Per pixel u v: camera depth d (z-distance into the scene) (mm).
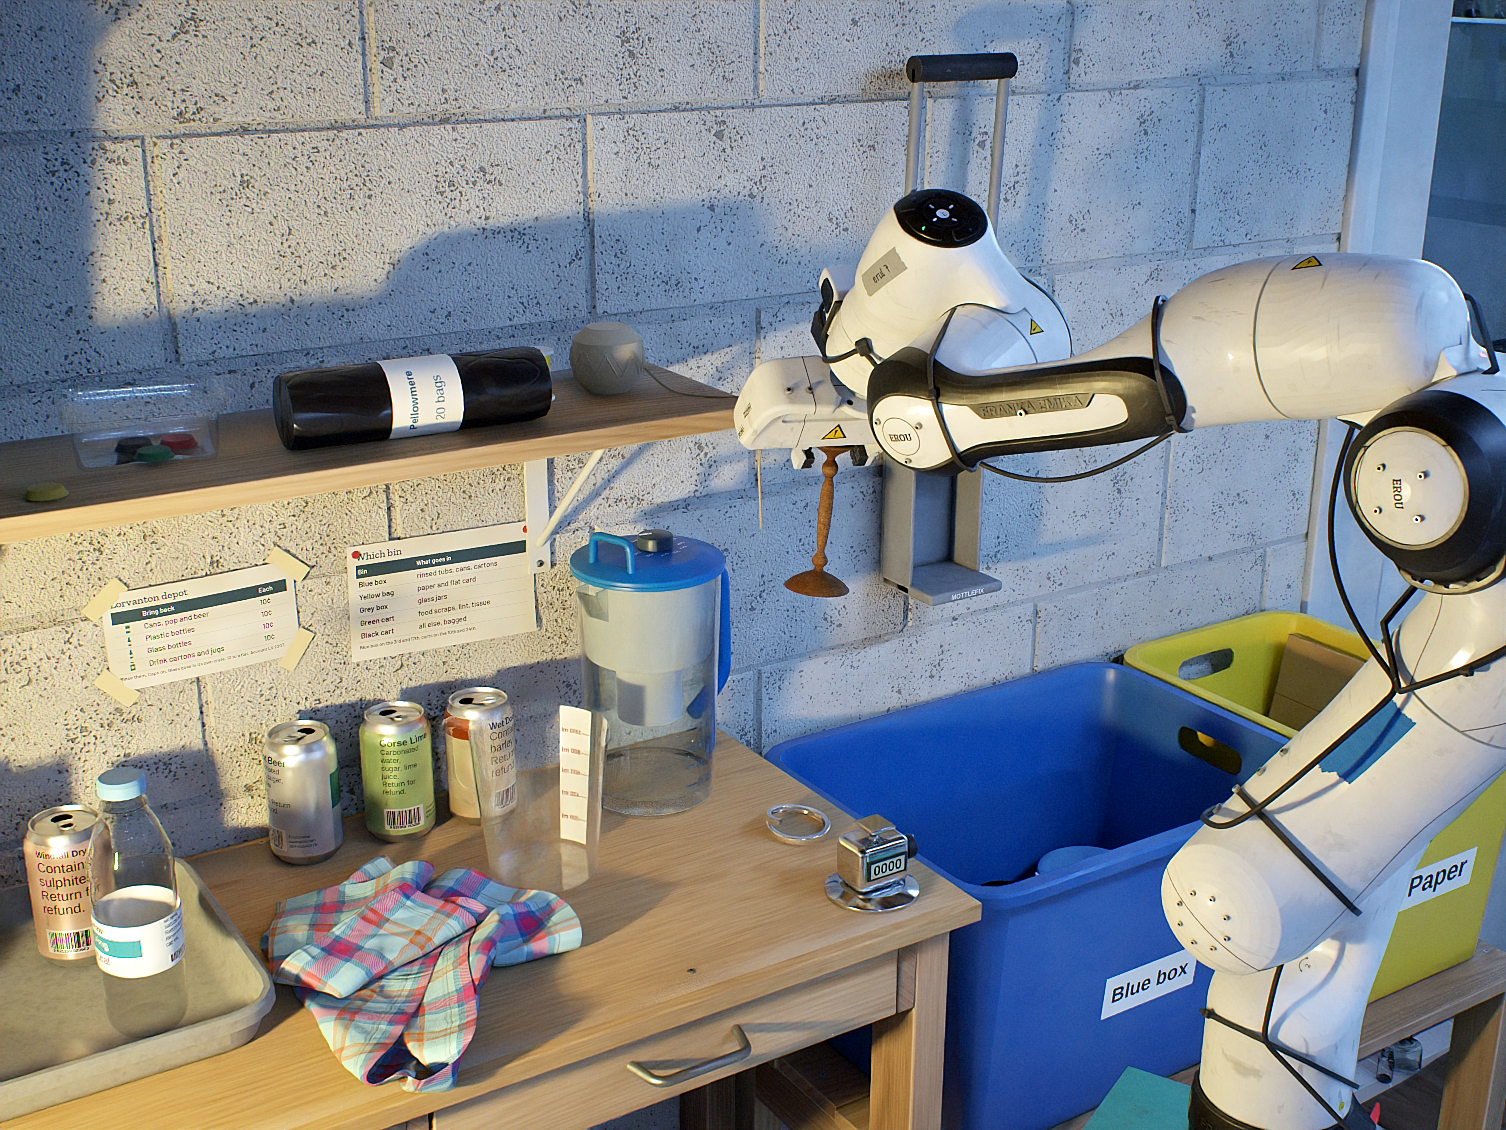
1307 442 2374
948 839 2126
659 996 1450
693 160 1757
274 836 1643
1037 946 1741
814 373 1509
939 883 1627
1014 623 2170
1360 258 1153
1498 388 1087
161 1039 1321
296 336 1590
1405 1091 2756
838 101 1834
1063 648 2229
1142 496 2232
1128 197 2079
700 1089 2029
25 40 1406
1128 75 2030
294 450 1457
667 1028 1435
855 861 1577
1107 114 2027
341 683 1707
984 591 1994
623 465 1812
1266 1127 1310
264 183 1537
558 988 1460
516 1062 1364
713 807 1767
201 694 1640
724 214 1793
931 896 1605
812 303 1882
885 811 2065
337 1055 1357
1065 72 1985
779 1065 2002
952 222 1349
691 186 1764
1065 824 2227
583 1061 1434
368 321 1622
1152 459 2223
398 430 1472
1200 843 1225
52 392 1494
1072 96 1993
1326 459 2379
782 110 1796
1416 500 1054
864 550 2011
